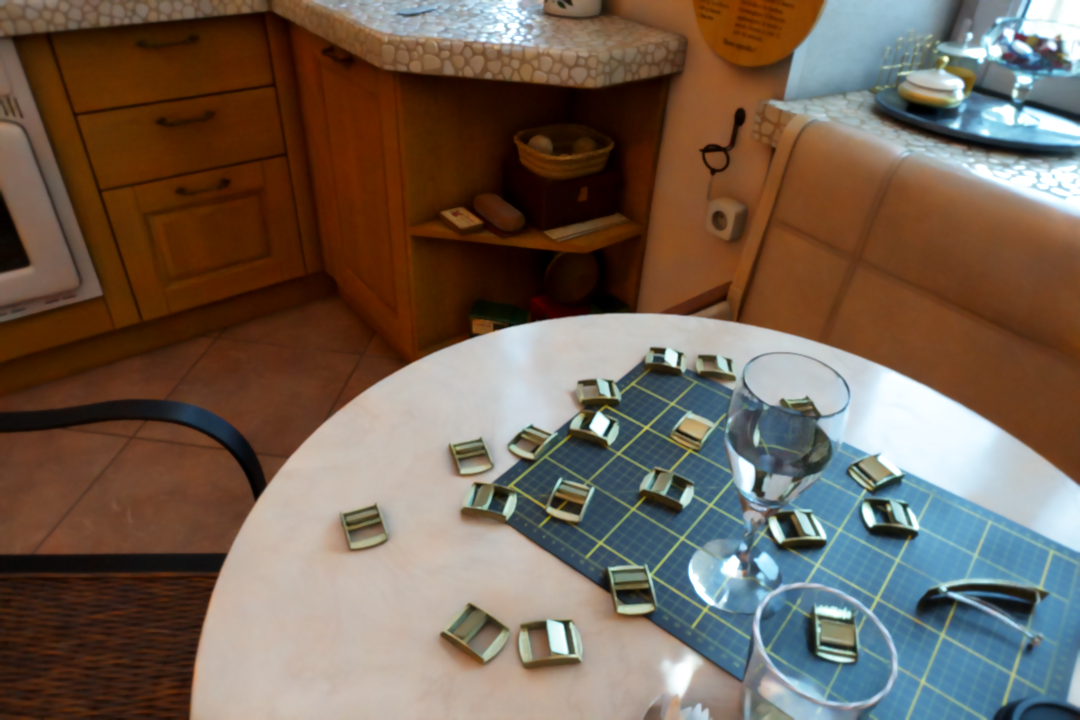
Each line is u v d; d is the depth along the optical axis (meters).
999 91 1.378
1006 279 0.974
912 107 1.244
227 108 1.801
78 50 1.562
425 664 0.534
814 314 1.213
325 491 0.663
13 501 1.588
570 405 0.774
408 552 0.613
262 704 0.505
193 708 0.502
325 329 2.155
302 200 2.039
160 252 1.883
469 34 1.368
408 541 0.622
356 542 0.614
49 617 0.877
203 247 1.936
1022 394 0.993
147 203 1.797
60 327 1.817
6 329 1.745
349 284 2.059
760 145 1.382
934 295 1.058
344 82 1.657
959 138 1.191
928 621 0.580
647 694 0.523
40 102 1.567
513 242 1.615
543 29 1.428
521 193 1.646
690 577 0.603
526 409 0.766
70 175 1.668
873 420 0.777
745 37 1.279
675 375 0.820
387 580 0.590
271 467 1.703
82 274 1.767
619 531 0.638
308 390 1.930
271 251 2.068
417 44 1.346
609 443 0.724
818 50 1.288
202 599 0.904
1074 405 0.949
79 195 1.698
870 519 0.658
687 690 0.527
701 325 0.908
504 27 1.426
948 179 1.017
